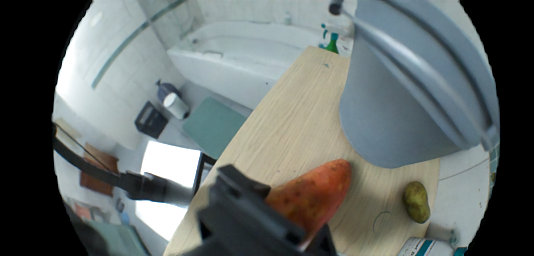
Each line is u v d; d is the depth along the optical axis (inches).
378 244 5.57
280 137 9.77
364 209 6.99
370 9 2.58
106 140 42.61
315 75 12.09
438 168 6.63
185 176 15.84
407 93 2.90
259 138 9.88
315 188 5.57
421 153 3.69
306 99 10.96
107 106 26.76
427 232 4.31
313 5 28.10
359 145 7.76
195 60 36.50
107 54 16.98
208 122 49.36
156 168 16.61
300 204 4.96
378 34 2.17
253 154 9.41
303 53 13.76
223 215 2.85
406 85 2.74
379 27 2.66
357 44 4.64
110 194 34.50
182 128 49.61
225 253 2.03
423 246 2.82
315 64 12.79
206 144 45.43
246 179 4.23
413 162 4.91
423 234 4.47
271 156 9.24
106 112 26.95
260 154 9.37
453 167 4.62
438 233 2.90
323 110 10.39
